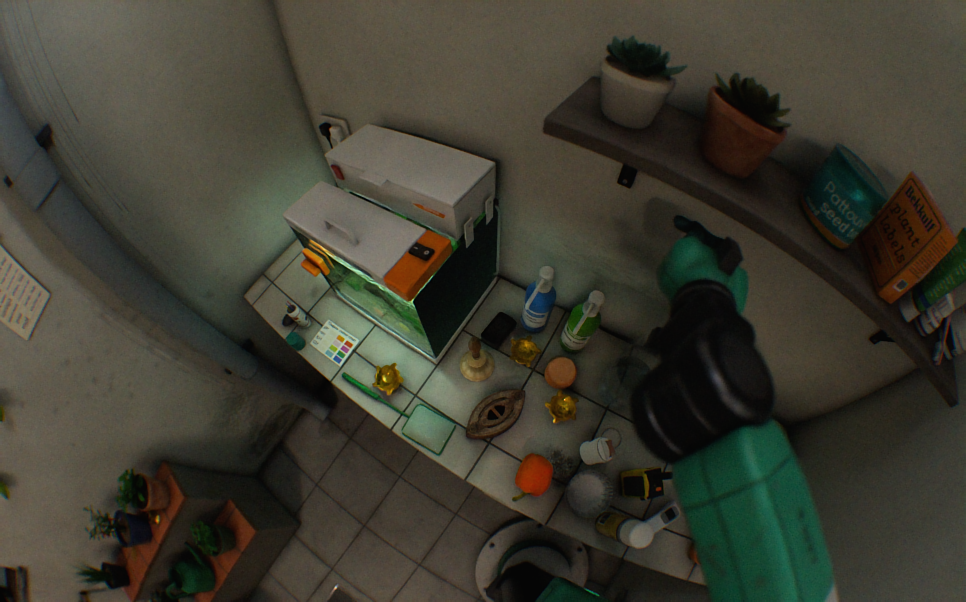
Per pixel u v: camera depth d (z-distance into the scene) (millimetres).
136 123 357
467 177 525
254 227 813
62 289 290
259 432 1149
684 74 297
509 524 1145
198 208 614
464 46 427
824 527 301
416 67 504
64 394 301
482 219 601
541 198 609
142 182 435
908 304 157
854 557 172
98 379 418
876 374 331
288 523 1017
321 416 1312
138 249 484
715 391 130
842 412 436
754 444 112
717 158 254
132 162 390
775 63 210
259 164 731
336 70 598
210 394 845
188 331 623
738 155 232
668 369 165
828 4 110
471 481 615
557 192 575
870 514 201
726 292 210
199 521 657
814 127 226
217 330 812
